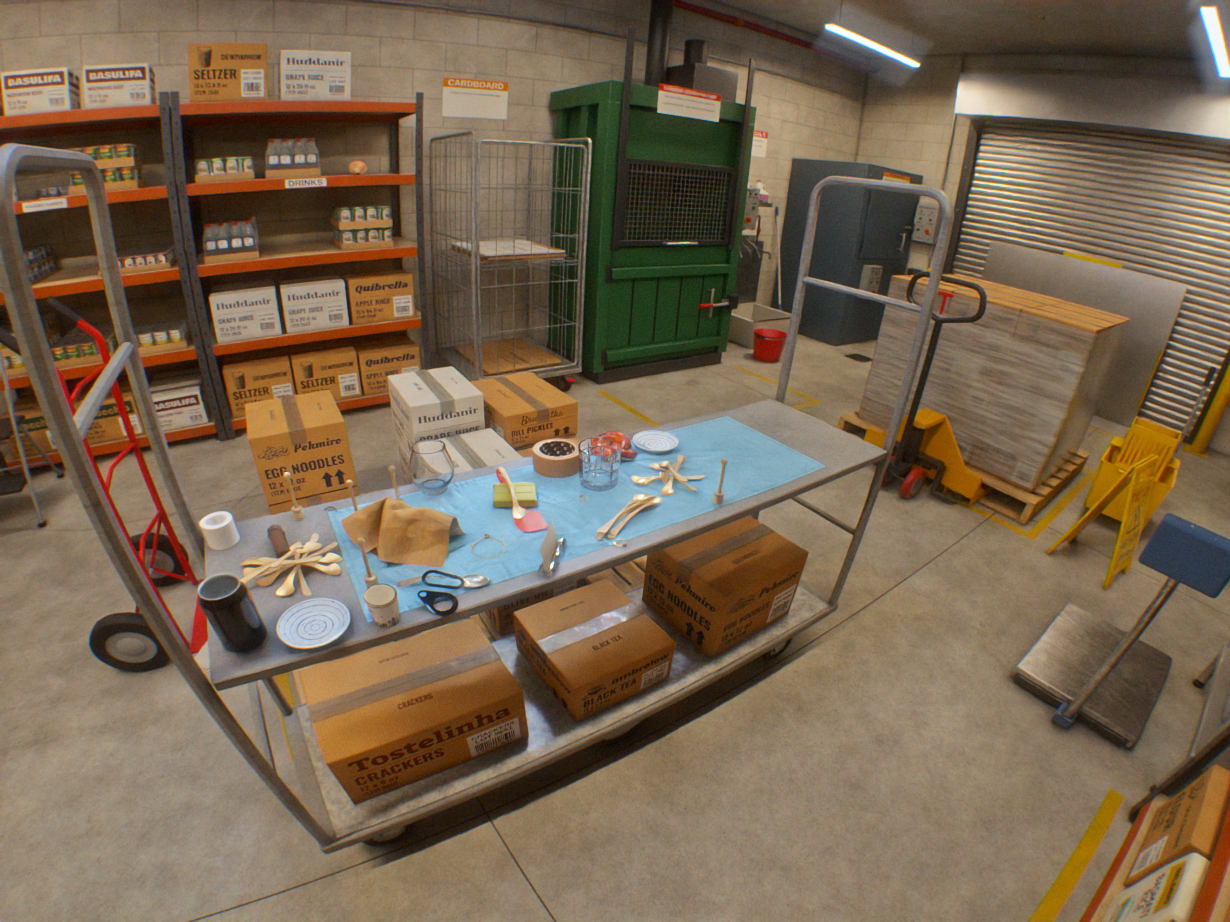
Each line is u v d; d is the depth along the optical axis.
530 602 1.557
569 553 0.937
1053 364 2.307
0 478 1.755
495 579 0.858
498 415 2.013
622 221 3.427
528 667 1.353
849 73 5.011
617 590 1.452
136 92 1.850
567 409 2.120
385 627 0.733
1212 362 3.343
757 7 3.933
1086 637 1.647
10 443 2.036
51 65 1.871
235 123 2.547
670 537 1.002
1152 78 3.176
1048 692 1.463
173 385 2.608
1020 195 4.299
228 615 0.607
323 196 3.039
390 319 3.058
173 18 2.123
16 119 1.575
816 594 1.693
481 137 3.434
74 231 2.283
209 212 2.691
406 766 0.960
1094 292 3.764
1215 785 0.816
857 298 5.113
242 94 2.126
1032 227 4.293
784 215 5.318
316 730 0.900
